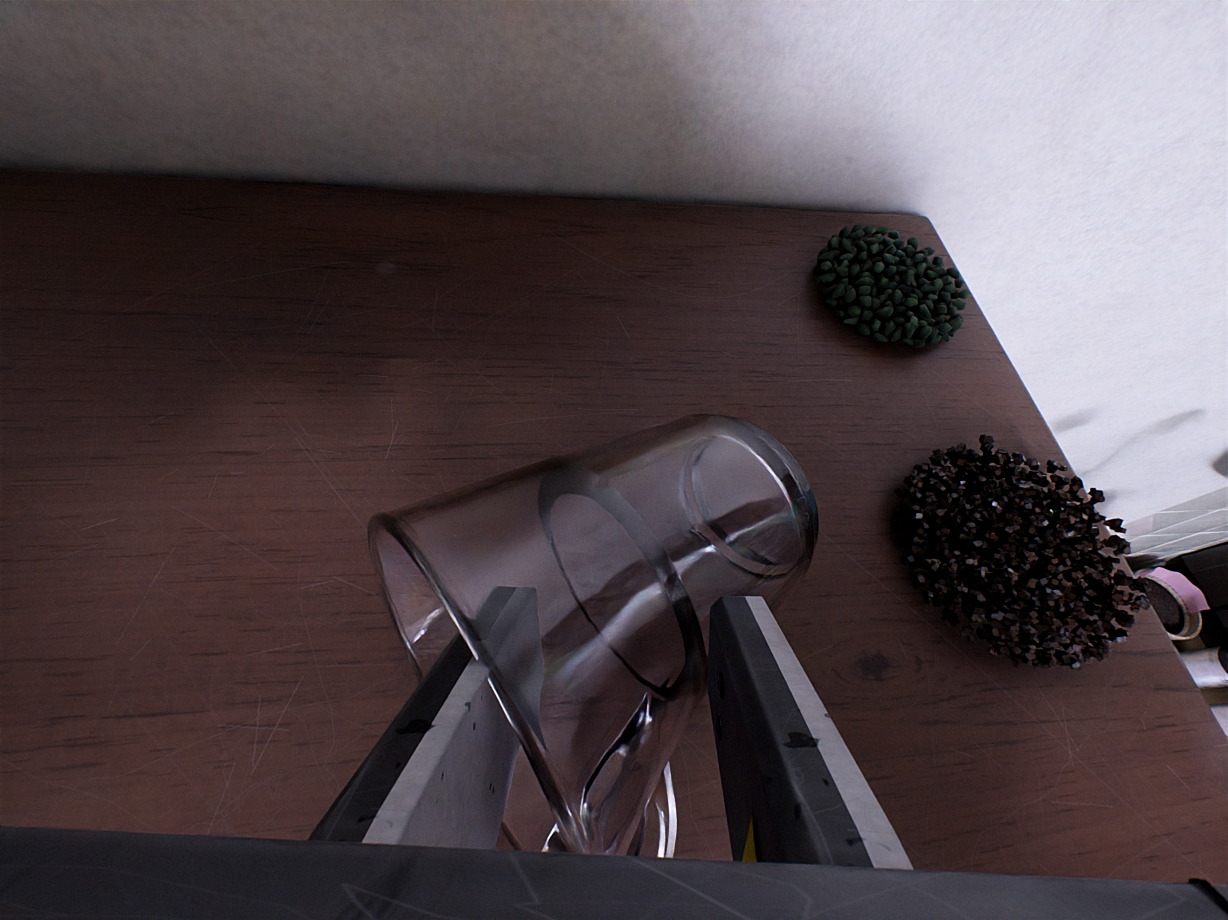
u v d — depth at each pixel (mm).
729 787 72
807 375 208
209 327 186
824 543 173
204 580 145
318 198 224
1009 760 147
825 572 168
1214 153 263
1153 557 1097
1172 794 148
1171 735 156
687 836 130
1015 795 143
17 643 133
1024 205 281
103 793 120
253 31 186
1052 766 148
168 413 168
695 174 248
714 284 228
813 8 194
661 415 191
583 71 206
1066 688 159
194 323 186
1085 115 240
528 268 219
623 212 244
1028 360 411
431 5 184
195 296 191
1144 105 238
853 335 223
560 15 189
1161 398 486
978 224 289
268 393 176
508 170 239
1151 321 381
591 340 204
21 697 127
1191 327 392
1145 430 544
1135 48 217
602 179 246
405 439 173
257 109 208
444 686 65
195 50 189
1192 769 152
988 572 163
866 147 244
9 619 135
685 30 197
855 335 223
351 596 148
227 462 162
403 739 56
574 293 215
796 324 222
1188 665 989
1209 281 348
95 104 201
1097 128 246
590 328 207
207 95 202
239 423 169
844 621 161
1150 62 222
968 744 148
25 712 126
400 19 186
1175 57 221
